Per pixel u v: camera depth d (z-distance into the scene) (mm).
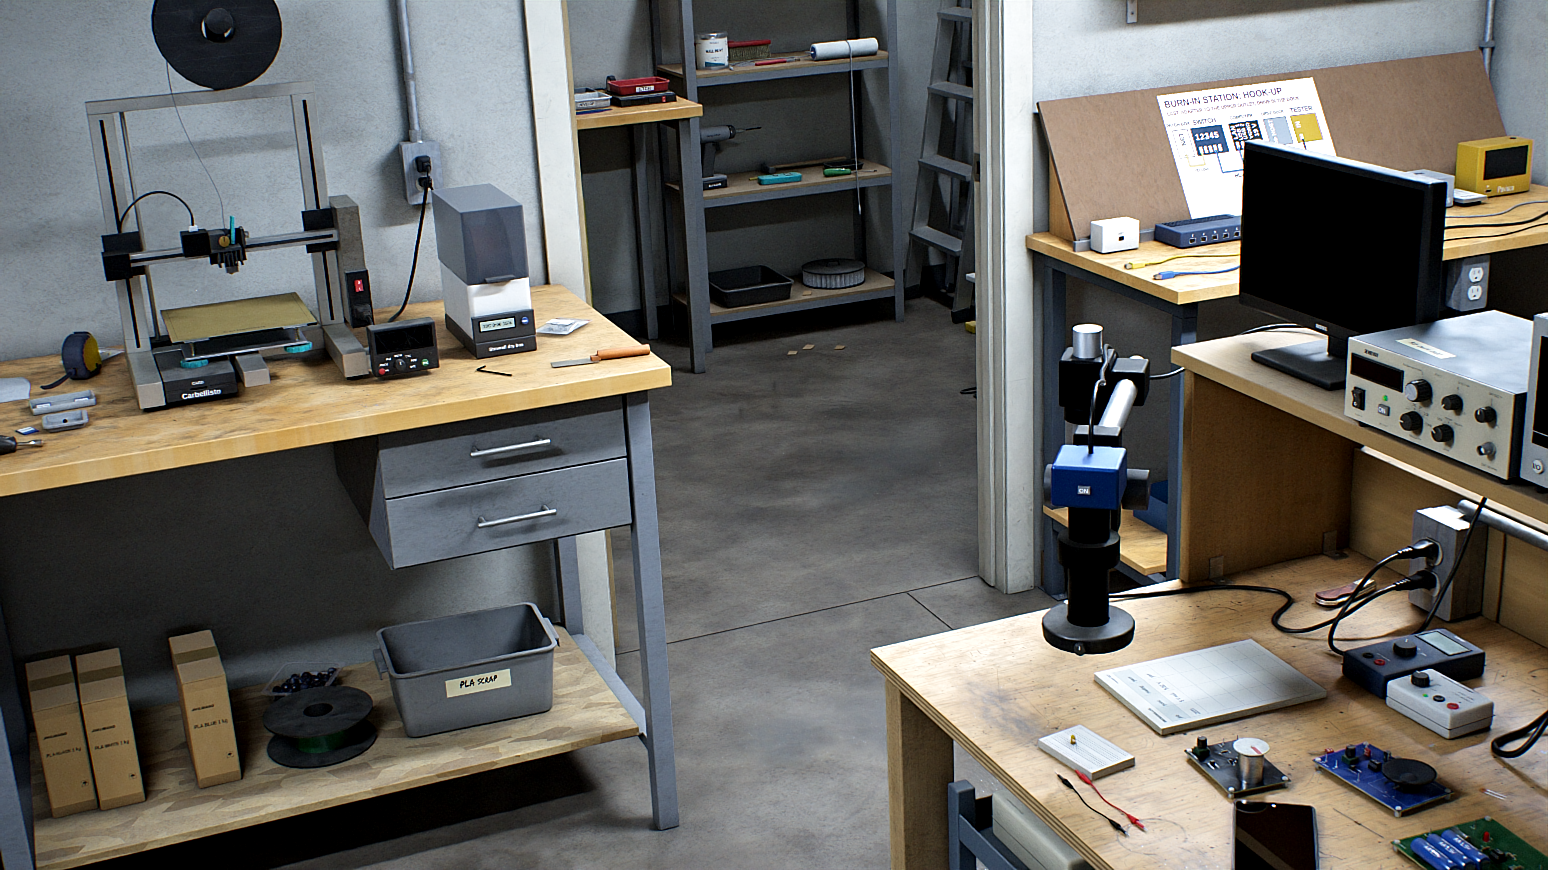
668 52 6362
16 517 3402
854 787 3496
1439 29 4345
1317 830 1691
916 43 6715
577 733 3377
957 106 6776
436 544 3057
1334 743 1843
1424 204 1835
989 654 2072
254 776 3281
